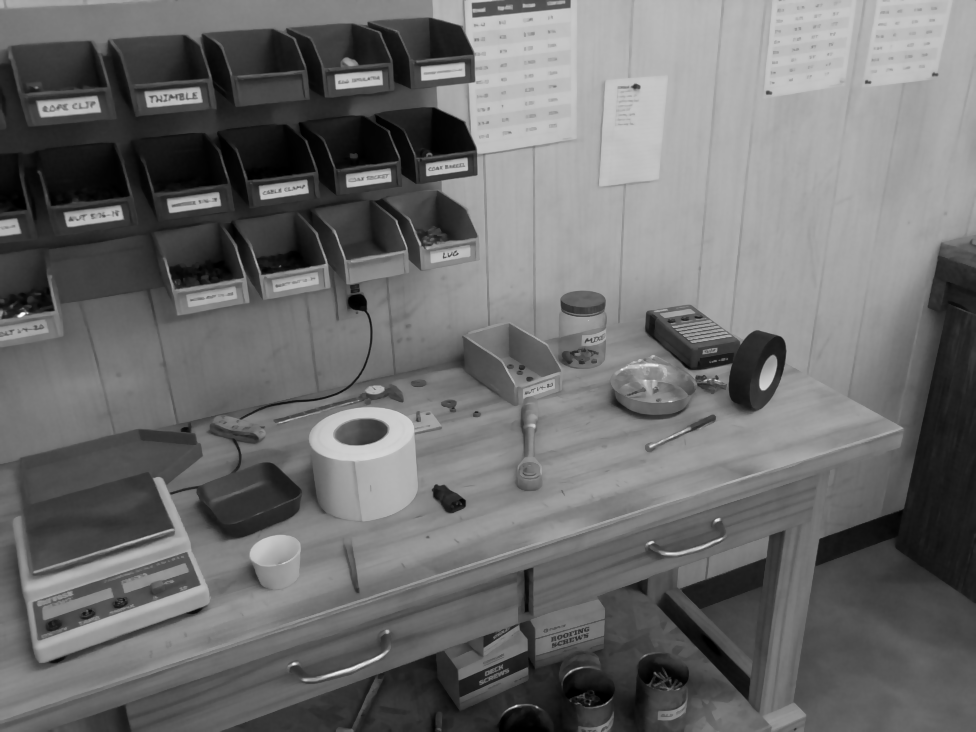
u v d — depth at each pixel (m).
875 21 1.903
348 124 1.494
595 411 1.591
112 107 1.182
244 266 1.465
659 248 1.901
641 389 1.616
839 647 2.305
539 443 1.500
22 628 1.144
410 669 1.977
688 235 1.920
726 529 1.485
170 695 1.147
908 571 2.558
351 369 1.704
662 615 2.105
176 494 1.398
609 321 1.922
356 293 1.637
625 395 1.606
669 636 2.044
